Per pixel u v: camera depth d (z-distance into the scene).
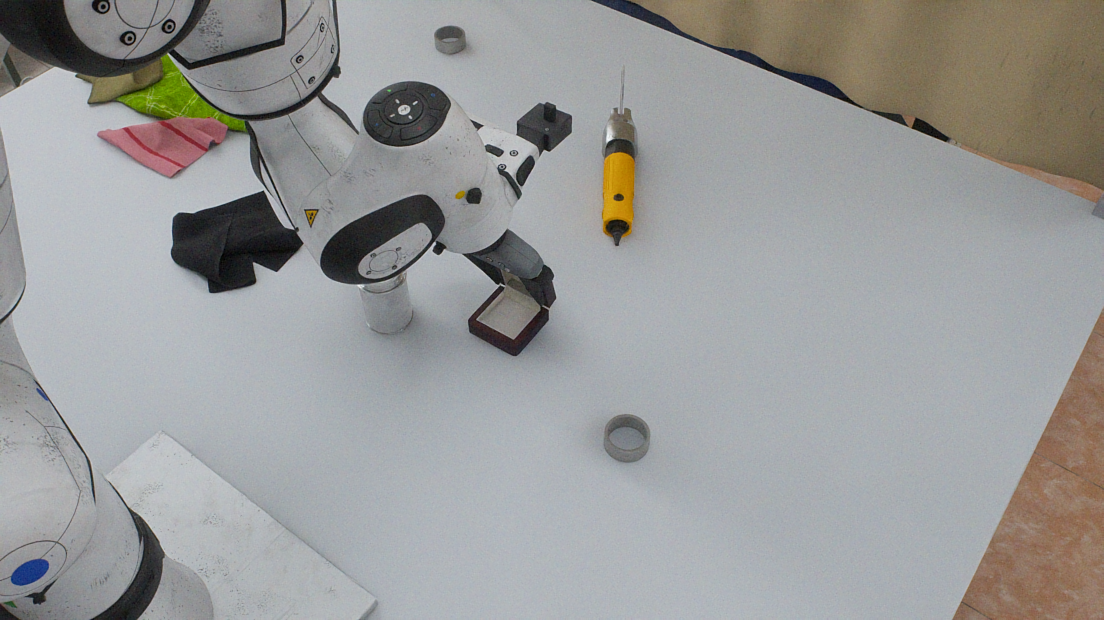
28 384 0.600
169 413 1.028
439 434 1.009
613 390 1.044
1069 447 1.956
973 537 0.927
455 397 1.039
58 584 0.669
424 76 1.415
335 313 1.118
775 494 0.960
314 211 0.787
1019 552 1.806
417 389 1.046
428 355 1.077
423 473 0.978
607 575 0.905
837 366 1.063
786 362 1.067
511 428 1.013
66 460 0.566
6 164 0.502
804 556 0.916
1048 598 1.746
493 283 1.147
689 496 0.959
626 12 1.793
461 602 0.888
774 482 0.969
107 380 1.057
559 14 1.519
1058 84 1.177
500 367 1.065
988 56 1.209
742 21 1.416
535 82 1.404
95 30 0.419
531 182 1.263
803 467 0.980
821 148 1.304
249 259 1.164
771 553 0.918
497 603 0.888
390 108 0.764
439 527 0.938
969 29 1.212
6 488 0.525
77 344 1.090
